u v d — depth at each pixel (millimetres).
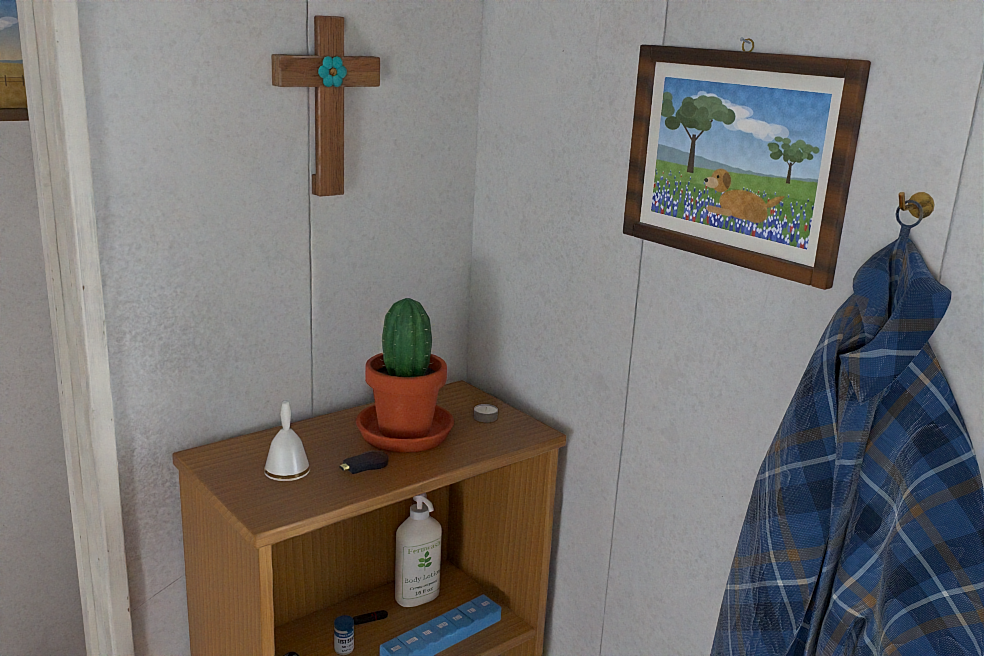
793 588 1000
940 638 1009
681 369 1245
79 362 1196
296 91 1284
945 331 955
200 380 1313
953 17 899
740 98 1097
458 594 1591
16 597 2227
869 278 938
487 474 1548
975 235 916
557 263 1405
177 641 1409
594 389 1386
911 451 972
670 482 1295
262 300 1340
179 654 1418
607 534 1416
